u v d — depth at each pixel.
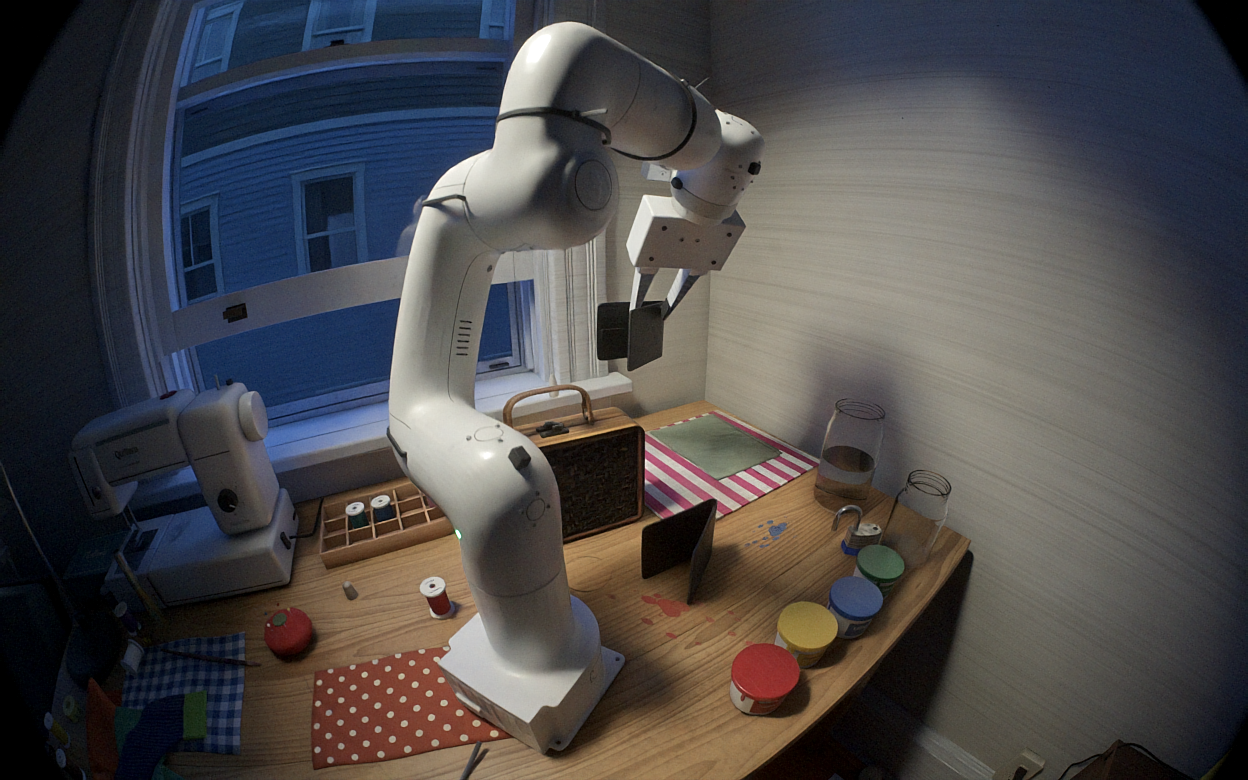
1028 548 0.452
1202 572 0.149
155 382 0.412
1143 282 0.246
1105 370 0.325
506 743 0.300
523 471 0.253
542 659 0.310
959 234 0.485
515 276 0.796
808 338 0.791
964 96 0.391
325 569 0.478
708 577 0.517
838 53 0.536
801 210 0.727
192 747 0.156
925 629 0.631
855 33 0.490
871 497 0.660
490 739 0.300
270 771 0.190
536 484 0.258
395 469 0.723
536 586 0.280
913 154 0.505
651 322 0.626
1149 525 0.260
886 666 0.715
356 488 0.675
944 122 0.438
